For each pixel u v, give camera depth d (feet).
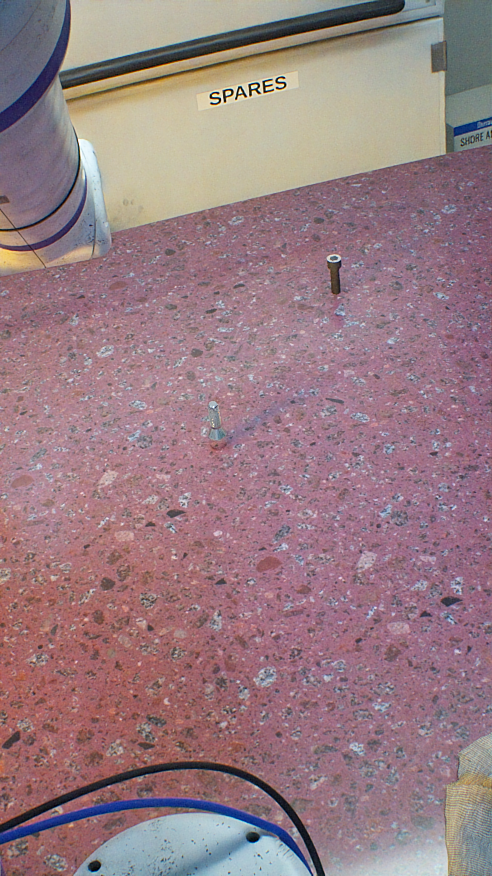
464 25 8.289
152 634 3.993
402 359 4.911
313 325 5.130
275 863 2.279
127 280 5.507
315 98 6.361
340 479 4.442
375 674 3.788
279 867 2.272
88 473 4.592
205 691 3.803
